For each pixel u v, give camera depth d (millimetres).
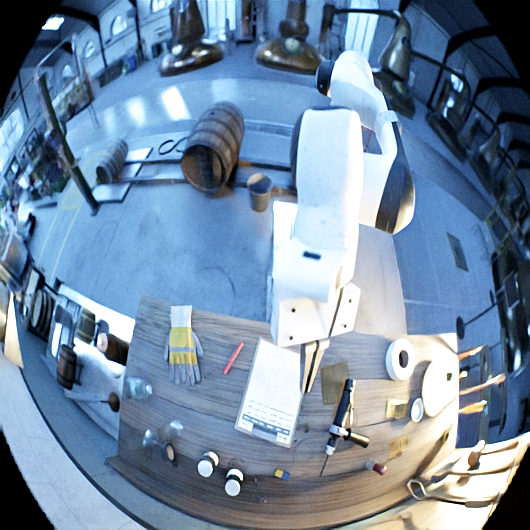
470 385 1349
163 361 680
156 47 6445
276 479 535
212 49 4512
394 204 214
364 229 2166
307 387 313
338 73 298
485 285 2070
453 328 1698
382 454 558
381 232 2178
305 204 214
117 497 255
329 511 460
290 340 253
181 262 1838
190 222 2035
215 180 1964
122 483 341
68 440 285
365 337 773
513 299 682
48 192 2119
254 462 560
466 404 1245
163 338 716
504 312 1599
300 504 487
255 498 496
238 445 584
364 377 703
